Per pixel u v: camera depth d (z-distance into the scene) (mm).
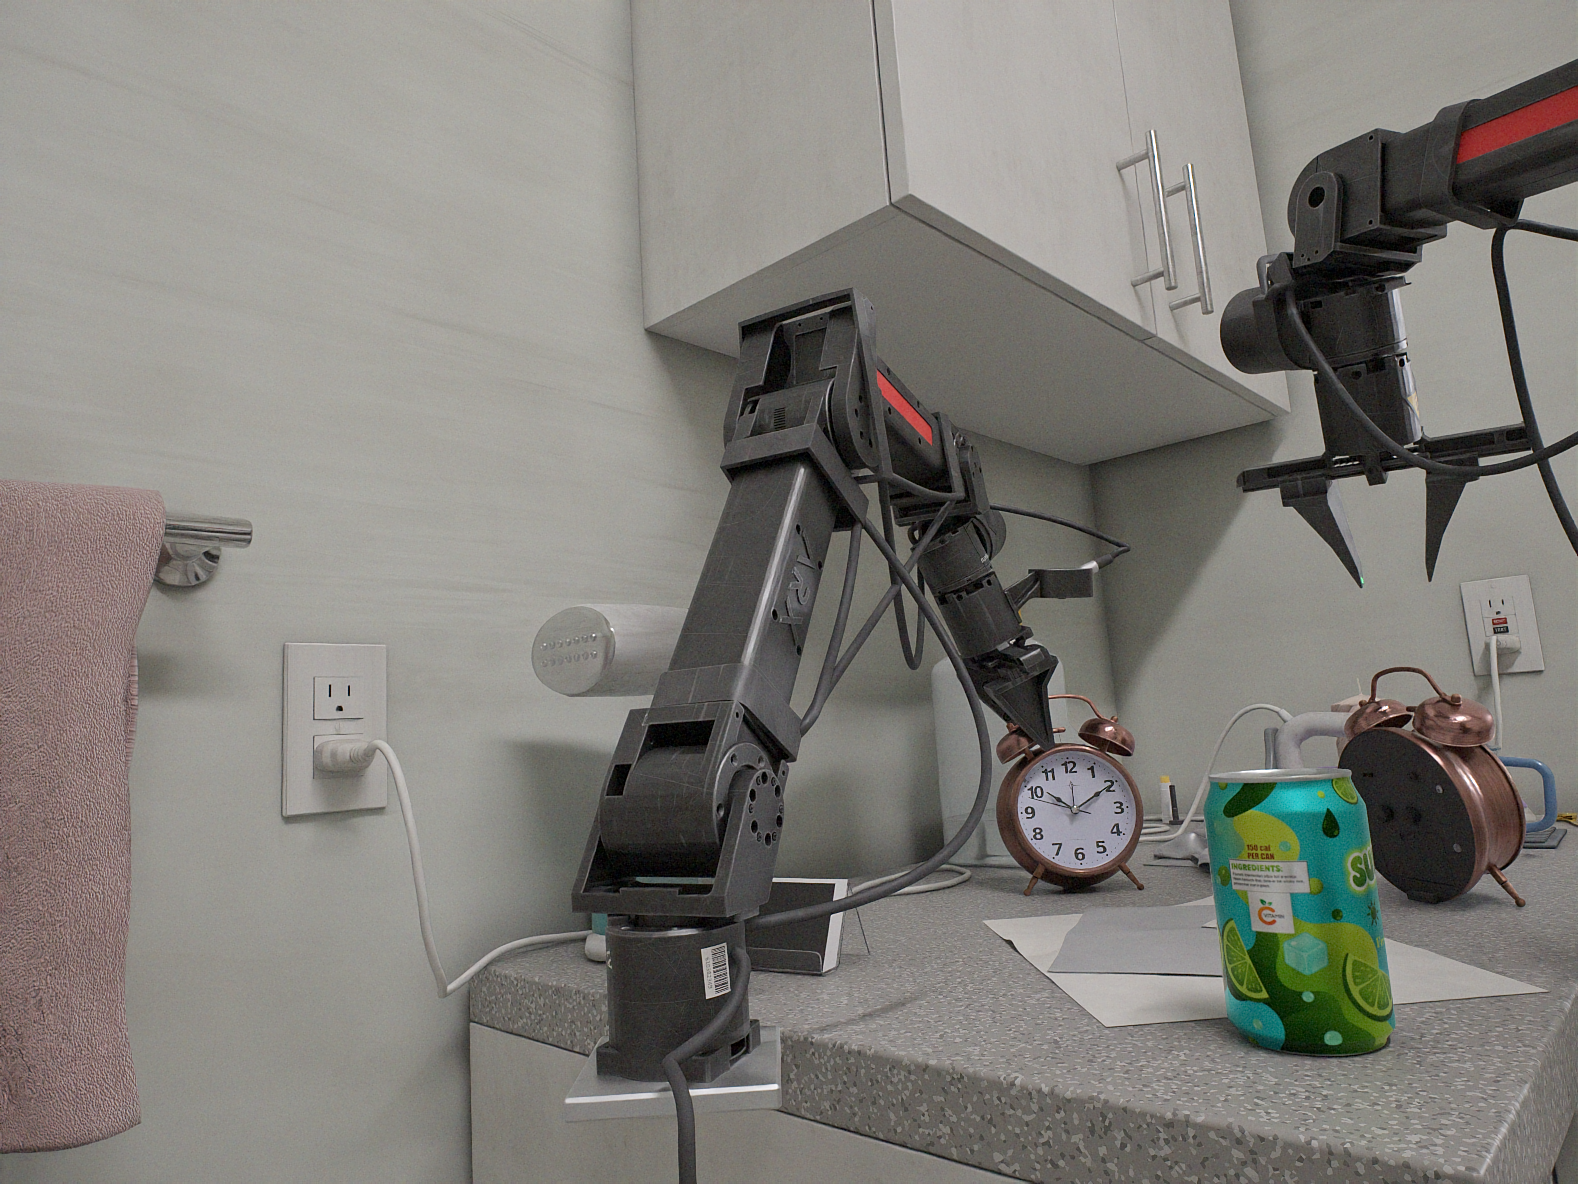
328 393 717
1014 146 872
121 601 530
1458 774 667
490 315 825
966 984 567
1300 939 416
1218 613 1429
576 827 811
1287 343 673
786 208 823
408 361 766
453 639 758
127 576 535
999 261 853
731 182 873
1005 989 551
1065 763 866
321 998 652
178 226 660
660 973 411
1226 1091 382
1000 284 896
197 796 618
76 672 507
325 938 660
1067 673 1432
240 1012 617
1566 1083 424
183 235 661
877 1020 508
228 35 702
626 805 450
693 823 433
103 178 631
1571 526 577
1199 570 1451
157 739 607
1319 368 640
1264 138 1427
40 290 597
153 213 650
